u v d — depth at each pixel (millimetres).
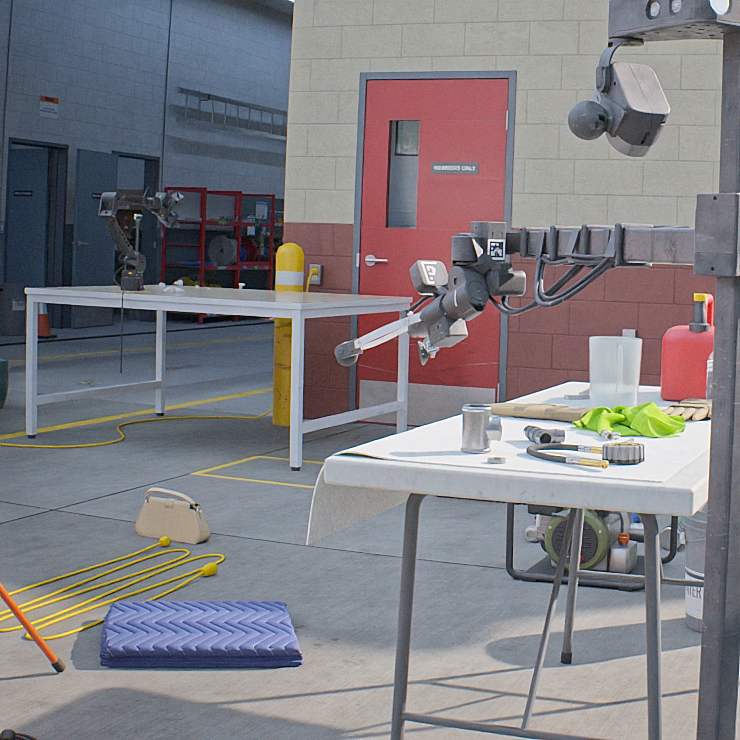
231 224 17238
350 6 8013
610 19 1622
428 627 3702
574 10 7655
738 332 1545
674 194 7500
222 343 13648
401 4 7928
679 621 3865
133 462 6147
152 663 3155
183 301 6357
